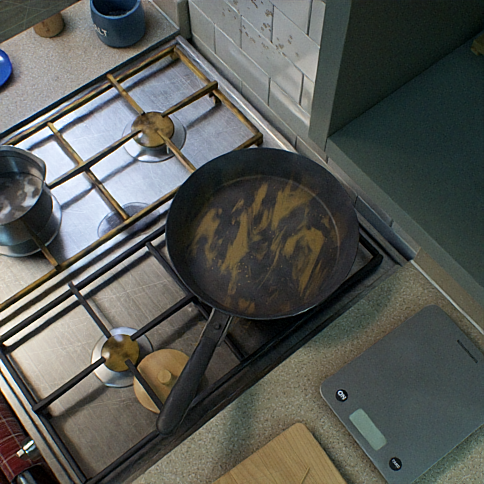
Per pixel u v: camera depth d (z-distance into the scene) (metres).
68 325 1.009
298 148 1.189
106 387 0.967
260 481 0.873
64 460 0.921
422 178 0.437
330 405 0.918
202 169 1.029
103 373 0.973
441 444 0.895
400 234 1.069
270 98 1.164
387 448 0.892
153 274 1.047
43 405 0.914
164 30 1.250
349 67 0.399
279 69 1.079
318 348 0.977
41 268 1.050
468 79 0.474
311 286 0.988
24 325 0.983
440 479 0.896
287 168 1.057
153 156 1.141
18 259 1.057
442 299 1.012
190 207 1.035
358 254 1.064
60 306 1.022
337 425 0.927
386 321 0.996
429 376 0.936
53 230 1.077
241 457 0.908
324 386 0.929
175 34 1.254
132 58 1.225
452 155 0.445
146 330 0.962
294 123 1.145
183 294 1.032
